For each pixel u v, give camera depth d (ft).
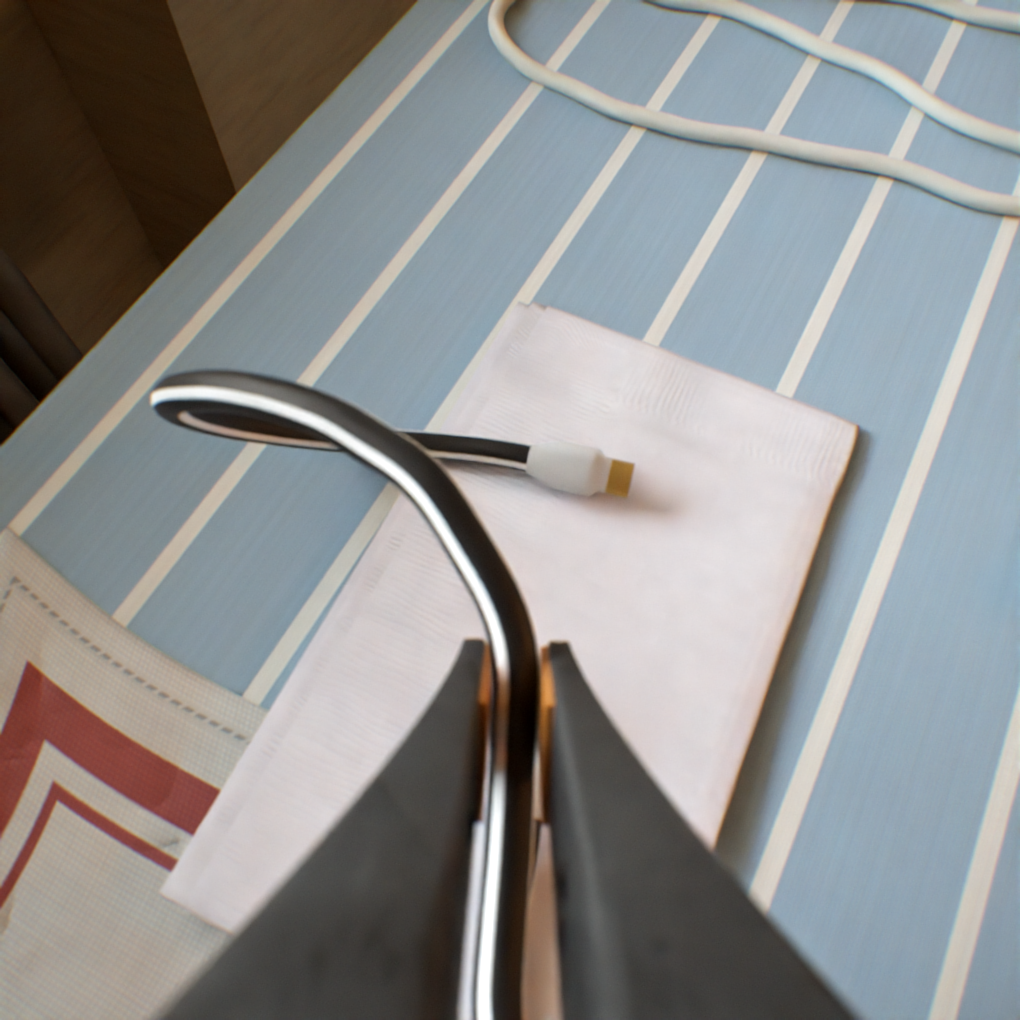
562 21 1.098
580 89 1.012
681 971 0.201
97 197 2.327
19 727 0.691
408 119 1.017
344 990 0.191
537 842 0.606
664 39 1.081
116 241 2.454
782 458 0.789
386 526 0.755
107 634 0.726
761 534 0.752
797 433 0.801
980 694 0.704
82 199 2.285
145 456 0.809
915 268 0.910
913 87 1.011
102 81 2.022
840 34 1.084
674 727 0.673
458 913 0.244
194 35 1.795
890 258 0.916
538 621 0.712
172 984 0.610
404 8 2.432
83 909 0.632
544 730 0.385
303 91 2.190
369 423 0.450
